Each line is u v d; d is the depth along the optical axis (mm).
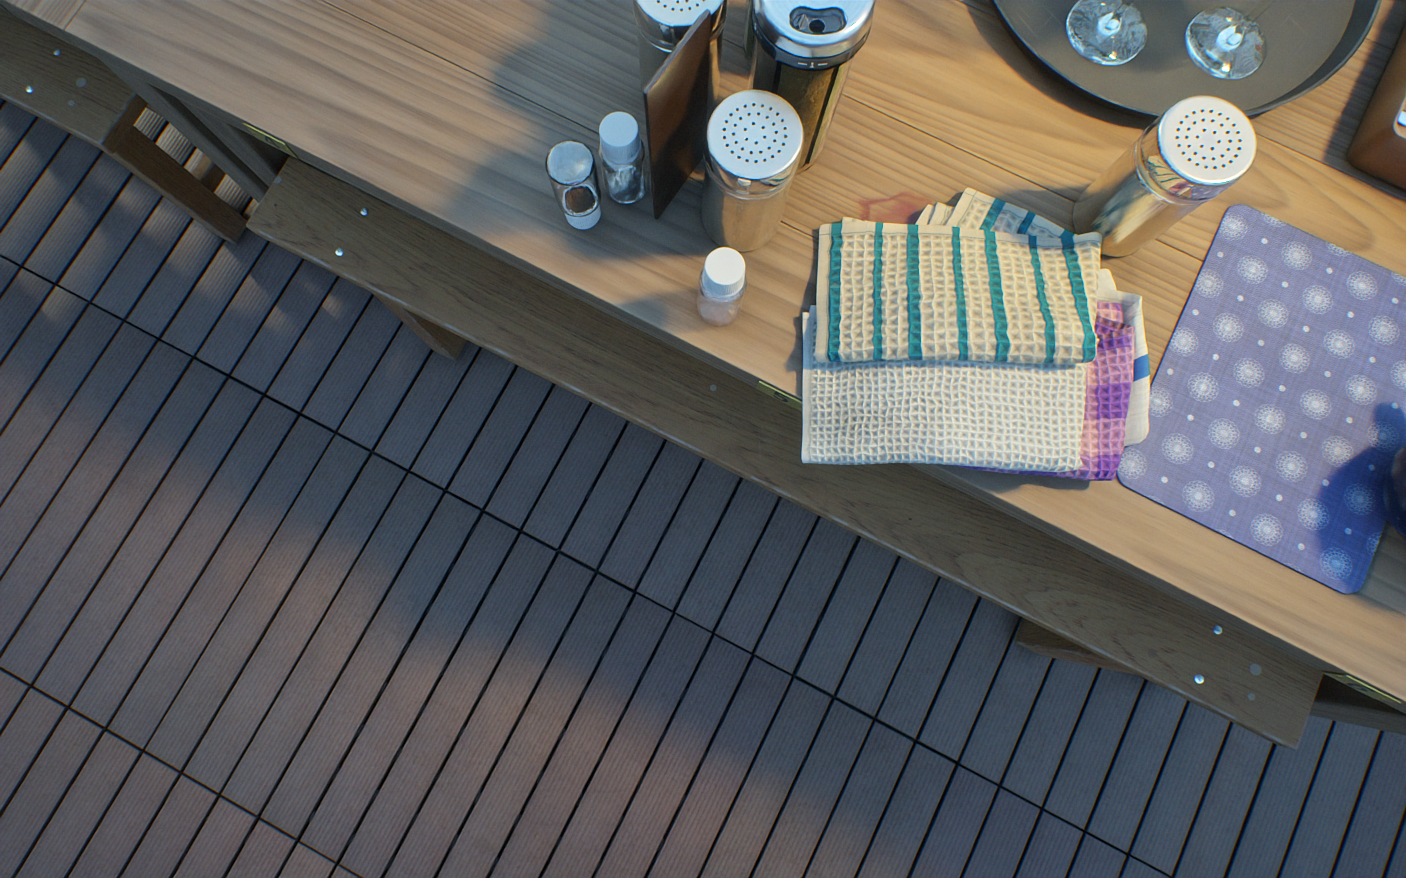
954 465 625
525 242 673
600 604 1357
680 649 1344
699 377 962
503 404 1417
